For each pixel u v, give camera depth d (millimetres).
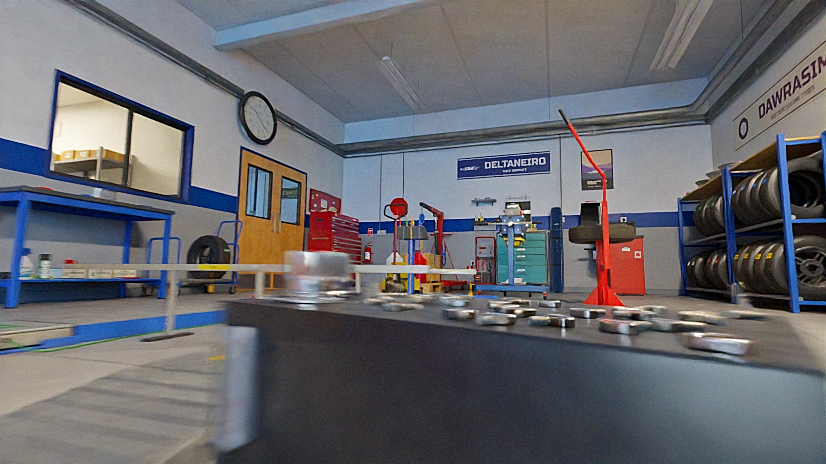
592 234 3511
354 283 7807
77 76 3785
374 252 7997
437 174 7733
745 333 240
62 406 677
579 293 6459
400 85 5929
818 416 146
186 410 638
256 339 395
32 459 530
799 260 3617
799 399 150
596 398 193
